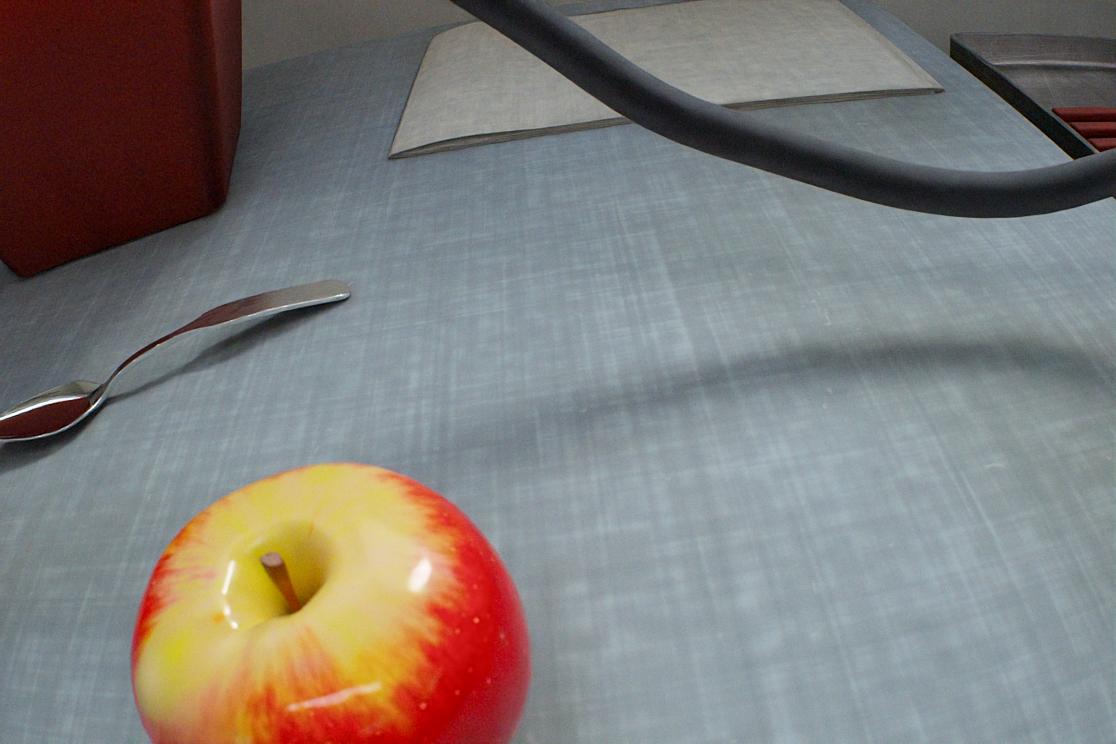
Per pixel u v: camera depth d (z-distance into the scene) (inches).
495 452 9.87
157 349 11.90
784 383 10.06
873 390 9.73
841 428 9.34
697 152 15.09
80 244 15.56
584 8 23.43
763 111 16.17
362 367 11.52
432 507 6.04
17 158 13.63
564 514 8.99
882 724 6.54
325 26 26.02
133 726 7.41
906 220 12.47
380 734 4.80
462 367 11.20
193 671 4.99
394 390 11.03
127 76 13.40
